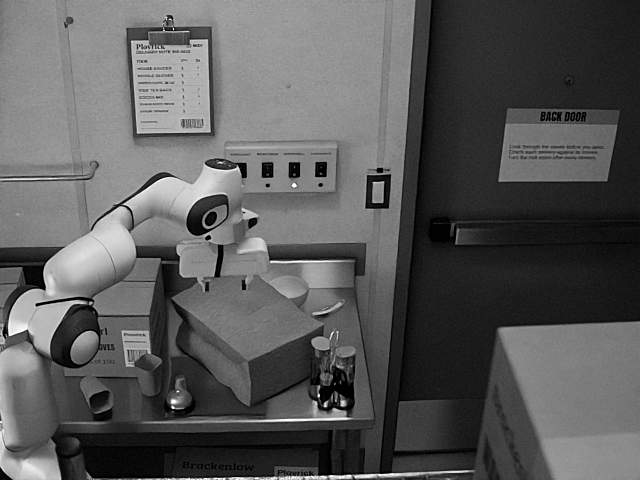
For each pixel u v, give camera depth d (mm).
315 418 2453
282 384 2521
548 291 3202
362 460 3405
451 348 3304
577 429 667
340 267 2924
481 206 3008
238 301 2610
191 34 2515
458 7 2657
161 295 2697
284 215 2861
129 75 2560
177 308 2619
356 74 2637
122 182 2768
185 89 2590
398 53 2612
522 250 3107
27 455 1827
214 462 3131
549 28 2705
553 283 3186
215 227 1962
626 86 2816
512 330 767
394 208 2873
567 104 2837
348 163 2783
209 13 2517
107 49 2550
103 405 2466
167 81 2575
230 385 2528
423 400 3422
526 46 2731
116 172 2749
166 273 2896
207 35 2519
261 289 2656
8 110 2622
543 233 3000
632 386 708
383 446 3375
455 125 2853
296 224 2881
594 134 2896
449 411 3459
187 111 2622
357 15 2547
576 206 3031
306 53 2596
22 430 1739
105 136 2686
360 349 2704
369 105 2690
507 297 3204
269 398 2515
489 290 3183
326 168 2732
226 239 2041
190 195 1933
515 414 719
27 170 2725
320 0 2518
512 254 3113
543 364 730
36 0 2461
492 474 789
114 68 2580
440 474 957
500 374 762
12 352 1706
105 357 2530
